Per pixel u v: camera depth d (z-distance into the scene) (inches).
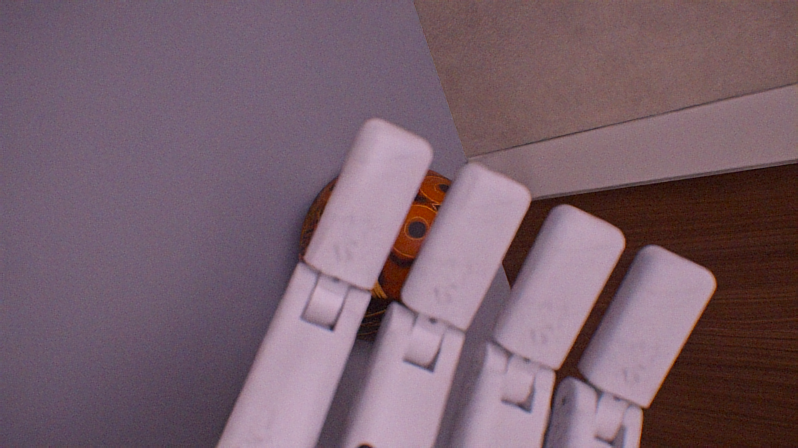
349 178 4.49
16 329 9.24
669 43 23.66
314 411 4.30
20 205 9.40
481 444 4.54
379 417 4.40
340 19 13.50
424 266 4.68
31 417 9.27
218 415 11.07
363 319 10.84
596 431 5.00
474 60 30.07
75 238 9.84
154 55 10.87
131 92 10.57
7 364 9.13
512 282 40.31
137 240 10.44
